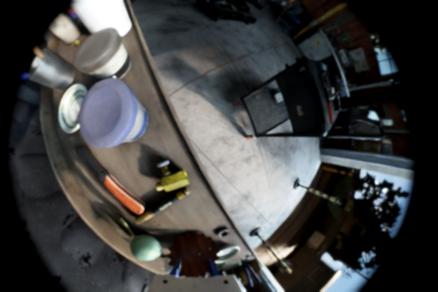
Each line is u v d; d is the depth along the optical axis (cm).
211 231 19.4
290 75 39.1
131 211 14.1
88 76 8.3
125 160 13.2
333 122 39.9
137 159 13.8
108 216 12.2
